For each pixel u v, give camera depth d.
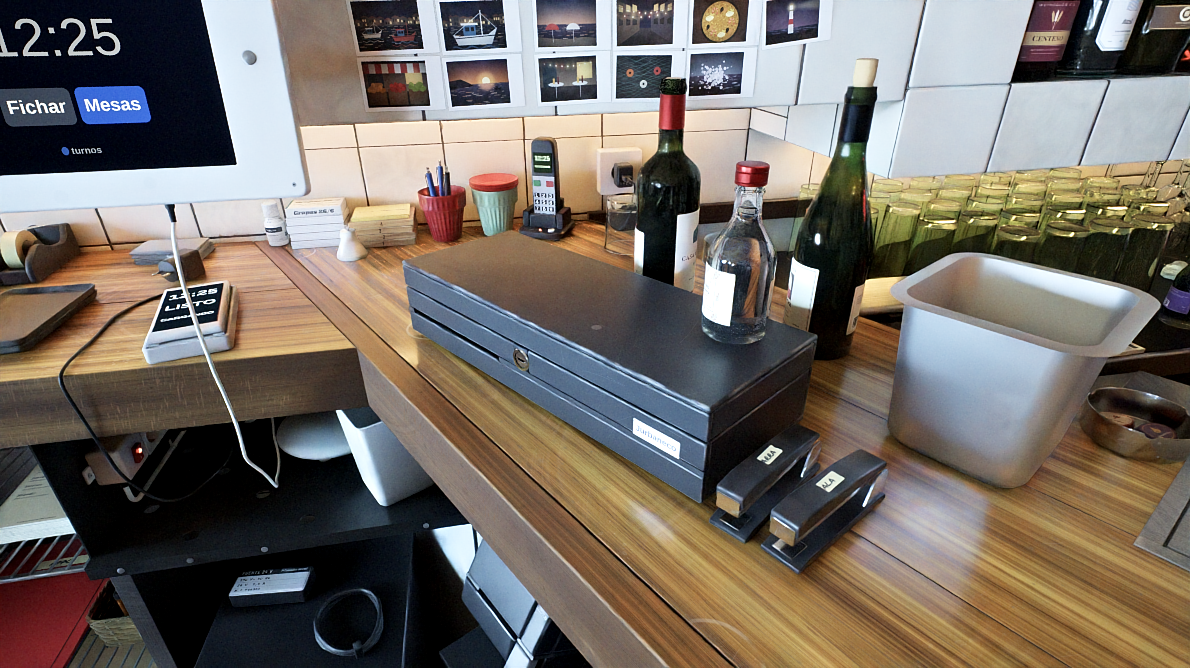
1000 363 0.475
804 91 0.753
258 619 1.032
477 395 0.662
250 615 1.039
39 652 1.063
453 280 0.690
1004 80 0.796
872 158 0.857
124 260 1.053
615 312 0.610
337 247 1.100
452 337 0.721
